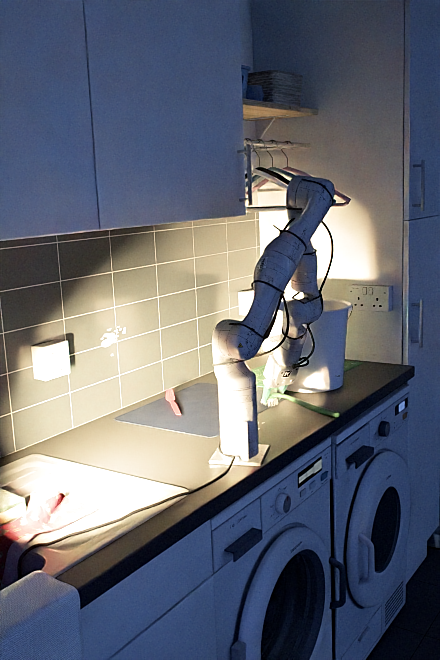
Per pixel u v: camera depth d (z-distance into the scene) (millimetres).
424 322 2726
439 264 2829
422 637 2593
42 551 1345
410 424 2676
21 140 1413
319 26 2551
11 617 1132
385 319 2616
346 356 2729
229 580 1695
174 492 1582
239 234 2714
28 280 1881
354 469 2242
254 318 1690
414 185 2525
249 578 1794
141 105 1700
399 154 2478
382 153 2510
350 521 2225
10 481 1696
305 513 2010
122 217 1673
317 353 2262
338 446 2115
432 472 2951
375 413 2339
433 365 2858
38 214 1463
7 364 1844
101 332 2125
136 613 1394
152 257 2297
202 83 1894
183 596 1523
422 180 2482
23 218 1431
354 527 2215
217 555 1631
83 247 2039
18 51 1392
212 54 1922
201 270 2526
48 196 1481
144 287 2274
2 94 1368
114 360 2182
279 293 1734
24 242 1861
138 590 1394
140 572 1395
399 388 2555
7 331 1836
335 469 2131
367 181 2558
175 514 1481
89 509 1524
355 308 2623
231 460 1714
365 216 2586
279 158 2732
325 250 2697
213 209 1978
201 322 2548
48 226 1487
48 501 1513
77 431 2030
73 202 1541
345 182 2604
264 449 1802
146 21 1693
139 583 1395
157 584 1444
